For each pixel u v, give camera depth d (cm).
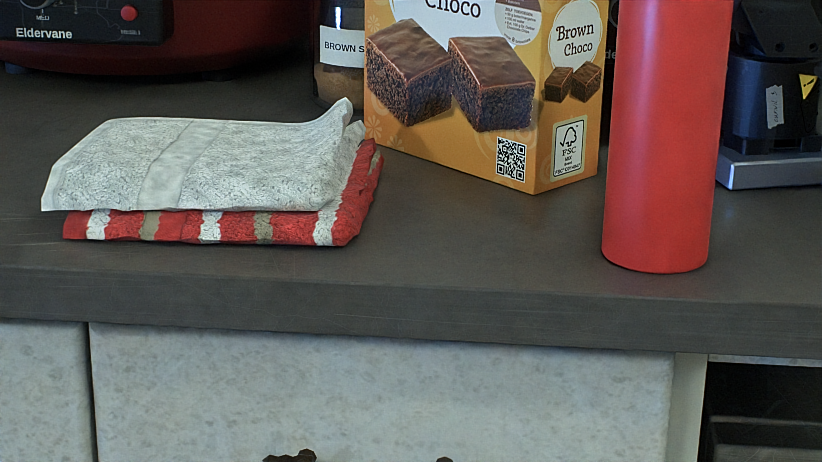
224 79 104.2
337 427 74.0
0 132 90.5
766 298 66.7
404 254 71.3
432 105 84.9
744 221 77.0
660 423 72.4
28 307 69.6
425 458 74.2
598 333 67.5
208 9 97.7
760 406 88.2
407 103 86.5
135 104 97.6
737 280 68.8
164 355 73.3
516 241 73.4
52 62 99.8
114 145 77.3
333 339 72.3
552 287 67.5
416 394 72.9
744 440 84.3
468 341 68.3
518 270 69.5
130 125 81.2
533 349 71.6
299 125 81.8
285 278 68.0
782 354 67.1
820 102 101.8
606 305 67.0
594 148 83.4
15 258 69.7
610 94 102.8
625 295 66.8
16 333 73.5
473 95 82.1
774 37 78.9
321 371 72.9
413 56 85.1
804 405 88.4
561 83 79.4
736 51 82.8
